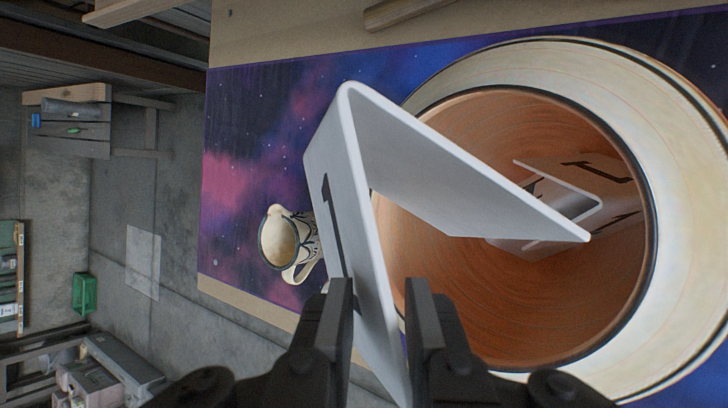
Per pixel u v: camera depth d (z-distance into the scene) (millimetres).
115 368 2474
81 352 2765
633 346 207
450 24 430
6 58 1654
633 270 315
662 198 192
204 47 2092
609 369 217
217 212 696
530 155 376
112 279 2849
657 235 182
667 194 193
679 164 197
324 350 85
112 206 2822
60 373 2525
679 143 200
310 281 564
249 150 639
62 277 2986
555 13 368
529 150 377
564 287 357
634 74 219
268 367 1836
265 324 1842
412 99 305
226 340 2030
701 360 214
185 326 2266
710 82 303
